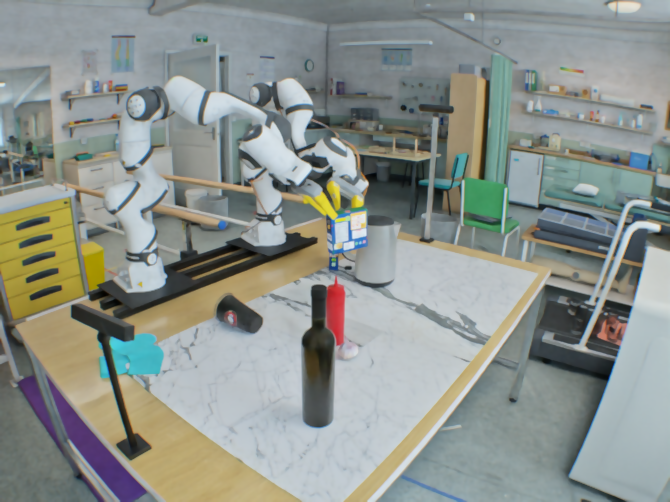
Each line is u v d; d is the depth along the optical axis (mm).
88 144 4735
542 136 6002
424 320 1439
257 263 1863
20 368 2210
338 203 1496
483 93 5364
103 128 4848
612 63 5221
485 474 1685
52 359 1130
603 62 5297
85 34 4244
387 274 1659
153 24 4961
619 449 1382
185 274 1703
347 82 7925
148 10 4825
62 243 2570
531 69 5993
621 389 1351
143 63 5039
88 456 1662
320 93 8124
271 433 933
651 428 1282
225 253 1992
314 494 773
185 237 2273
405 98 7353
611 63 5230
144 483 774
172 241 4476
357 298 1589
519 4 4757
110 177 4620
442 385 1107
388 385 1110
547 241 3210
